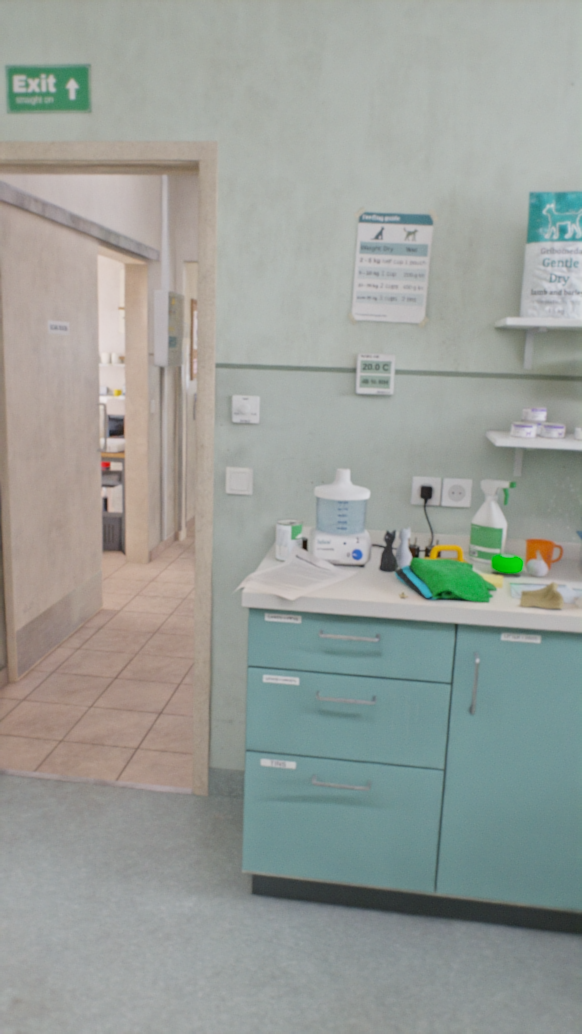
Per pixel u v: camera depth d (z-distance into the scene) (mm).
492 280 2228
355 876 2054
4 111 2322
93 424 4194
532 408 2186
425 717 1942
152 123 2271
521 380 2270
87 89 2276
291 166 2242
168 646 3978
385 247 2248
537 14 2084
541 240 2052
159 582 5055
